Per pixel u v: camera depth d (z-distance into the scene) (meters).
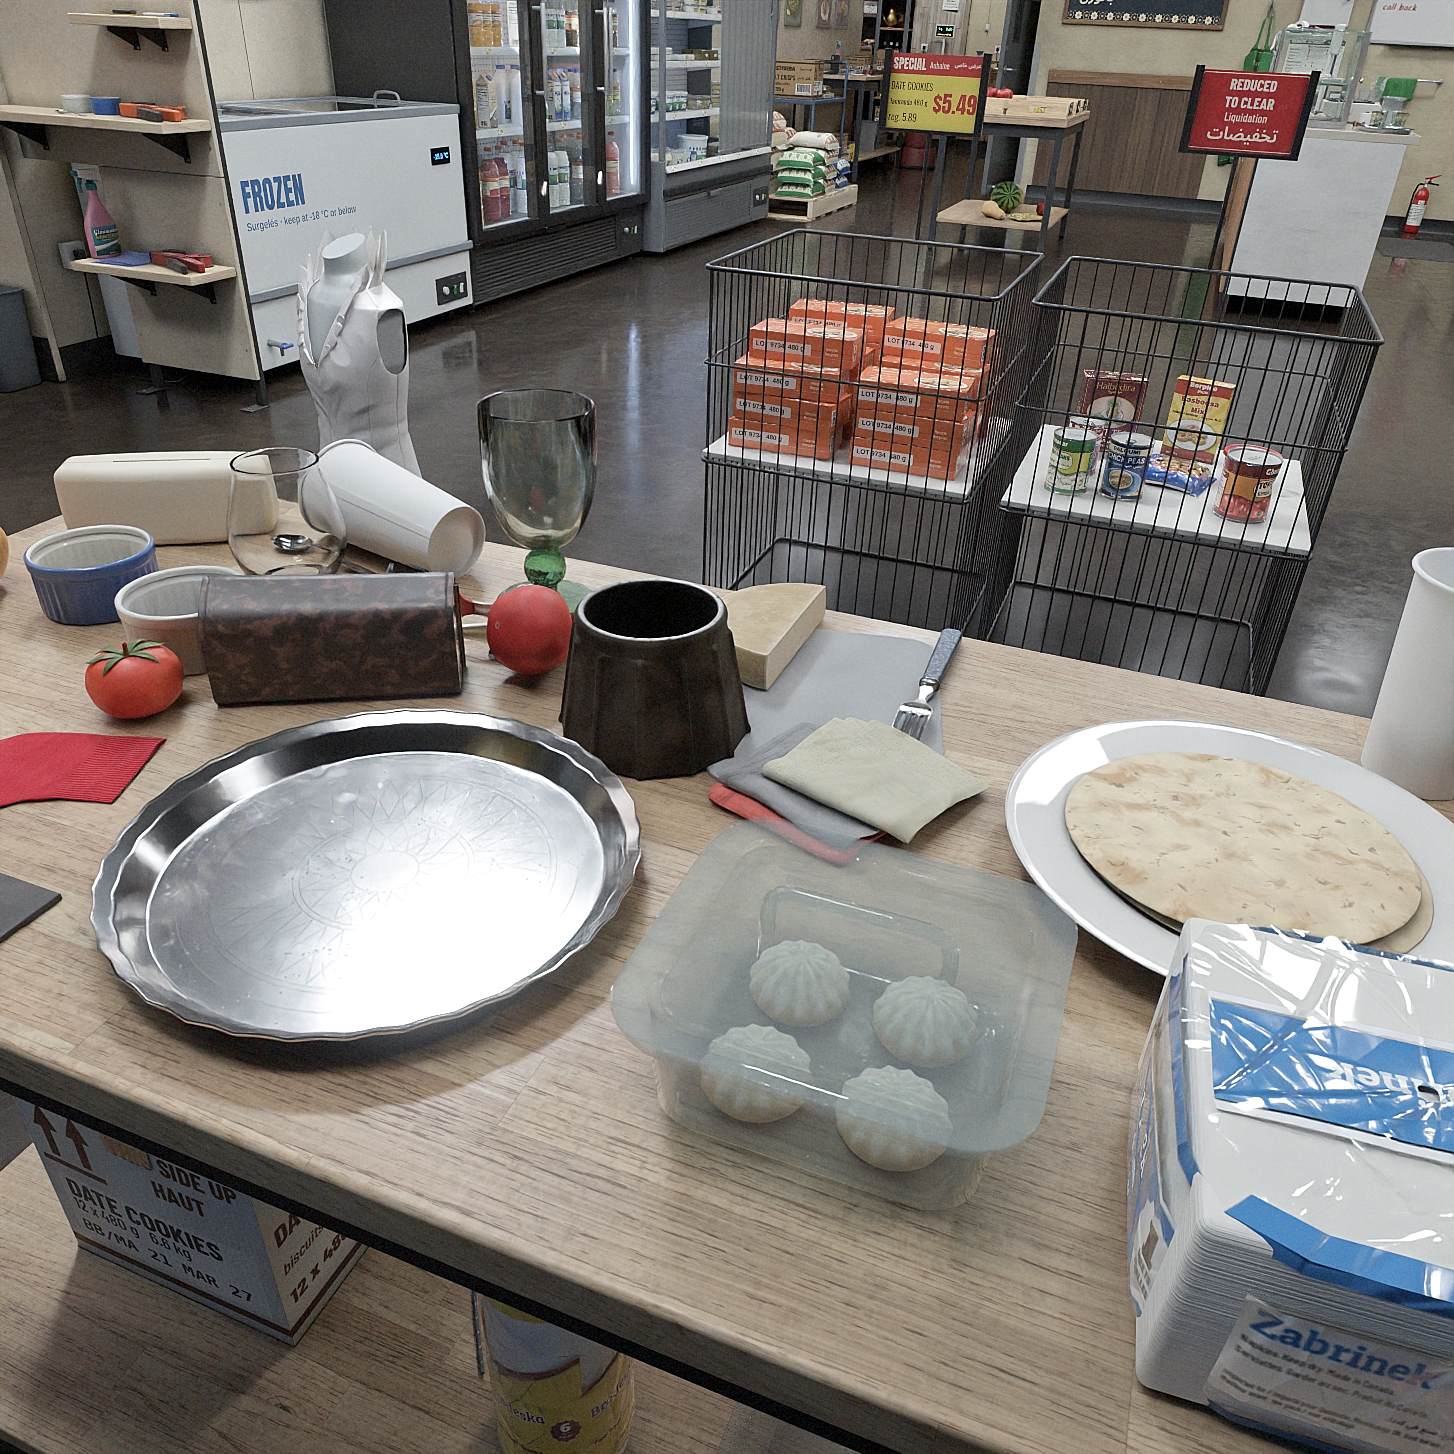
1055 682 0.838
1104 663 2.592
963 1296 0.426
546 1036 0.527
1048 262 7.305
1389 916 0.578
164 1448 0.903
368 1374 0.959
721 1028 0.535
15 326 3.985
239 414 3.918
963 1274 0.433
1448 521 3.485
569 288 5.983
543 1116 0.488
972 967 0.577
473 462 3.589
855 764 0.705
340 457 0.954
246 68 4.622
